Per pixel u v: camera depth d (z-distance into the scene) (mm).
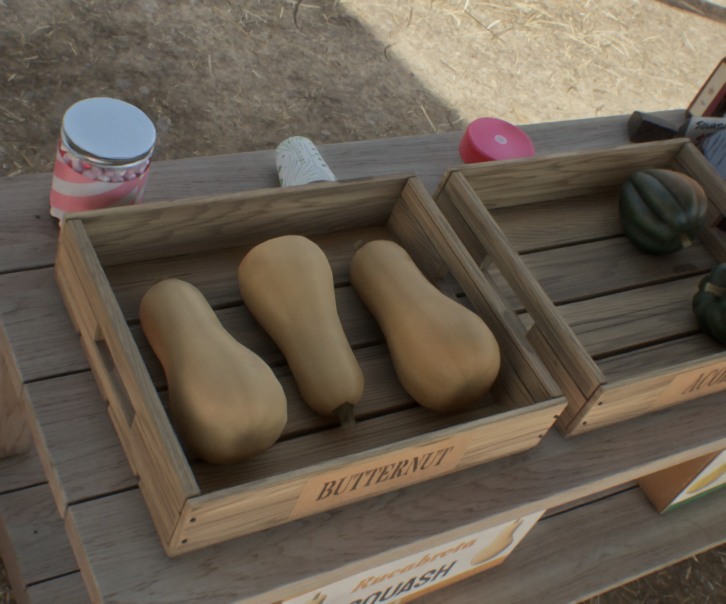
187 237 1222
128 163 1148
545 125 1673
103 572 978
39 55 2491
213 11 2816
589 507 1829
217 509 963
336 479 1032
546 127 1670
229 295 1227
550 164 1455
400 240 1360
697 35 3576
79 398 1090
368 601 1496
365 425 1165
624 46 3373
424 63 2962
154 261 1225
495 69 3054
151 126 1185
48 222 1231
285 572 1034
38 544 1485
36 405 1070
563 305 1392
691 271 1524
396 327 1176
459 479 1172
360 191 1305
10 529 1487
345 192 1292
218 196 1200
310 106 2679
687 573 2084
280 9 2918
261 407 1014
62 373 1107
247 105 2606
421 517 1124
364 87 2802
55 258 1199
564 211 1524
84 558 988
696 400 1370
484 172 1396
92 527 1003
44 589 1447
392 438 1165
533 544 1743
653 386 1246
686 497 1863
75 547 1009
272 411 1024
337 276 1300
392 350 1185
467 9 3224
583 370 1209
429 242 1307
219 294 1223
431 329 1141
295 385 1171
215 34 2753
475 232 1335
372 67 2873
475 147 1459
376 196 1328
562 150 1643
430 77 2927
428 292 1196
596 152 1488
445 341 1132
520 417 1128
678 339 1421
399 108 2789
